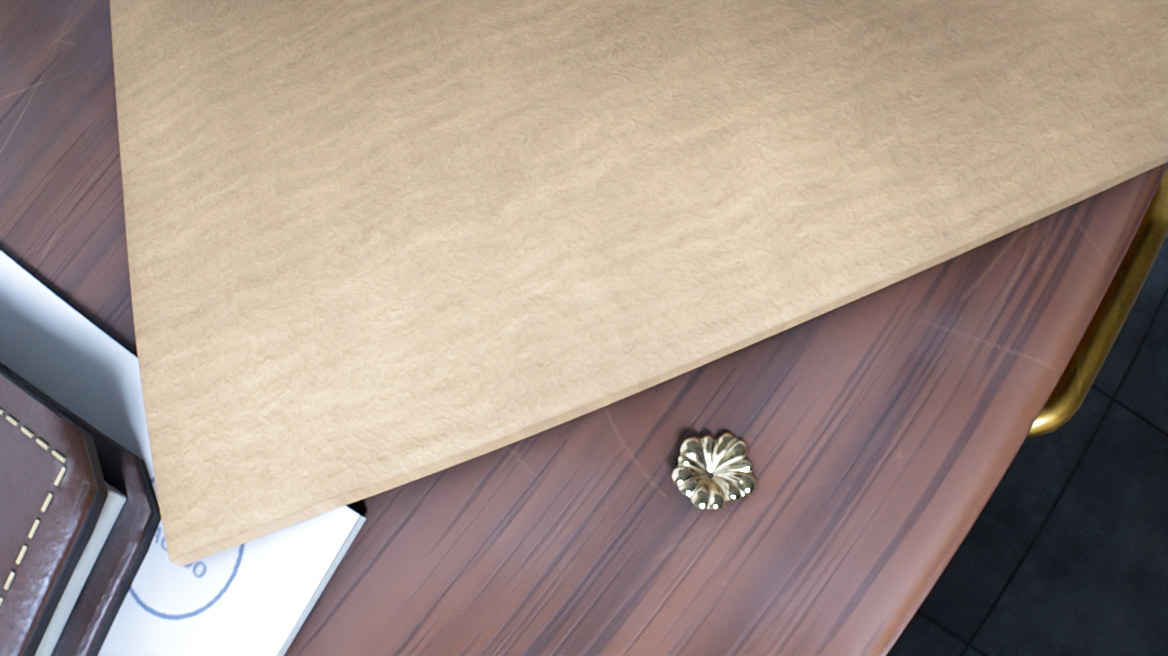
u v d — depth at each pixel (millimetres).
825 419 135
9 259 170
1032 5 150
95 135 182
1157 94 141
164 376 147
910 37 150
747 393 138
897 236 139
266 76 171
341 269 151
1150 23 146
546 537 135
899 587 124
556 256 145
